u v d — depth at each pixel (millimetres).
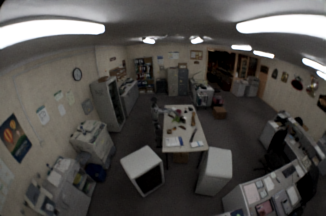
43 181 781
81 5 342
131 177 1222
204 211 1353
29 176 536
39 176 714
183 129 2223
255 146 2454
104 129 2104
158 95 5598
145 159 1474
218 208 1350
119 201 1525
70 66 1659
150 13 835
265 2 249
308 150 989
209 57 11106
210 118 3768
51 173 923
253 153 2270
